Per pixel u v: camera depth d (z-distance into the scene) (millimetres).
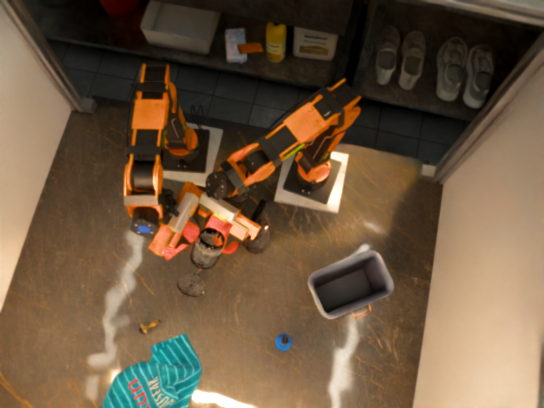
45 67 1440
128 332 1477
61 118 1633
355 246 1548
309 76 2306
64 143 1654
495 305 1010
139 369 1406
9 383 1434
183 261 1538
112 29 2390
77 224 1573
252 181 1186
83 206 1590
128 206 1097
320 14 1803
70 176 1620
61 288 1515
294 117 1179
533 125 1002
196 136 1547
